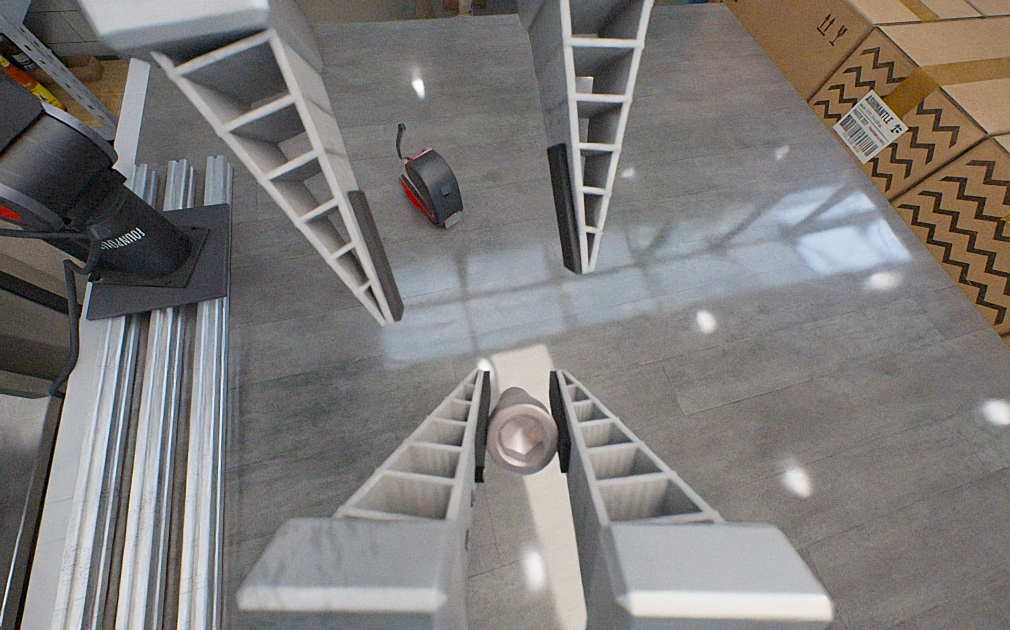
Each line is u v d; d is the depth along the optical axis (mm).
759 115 611
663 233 492
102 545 299
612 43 71
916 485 385
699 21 711
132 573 286
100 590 289
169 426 339
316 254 434
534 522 341
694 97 615
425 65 588
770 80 653
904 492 381
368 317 408
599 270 459
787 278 480
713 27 707
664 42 672
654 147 558
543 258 459
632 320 435
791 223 519
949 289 496
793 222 520
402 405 373
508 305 429
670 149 559
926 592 345
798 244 505
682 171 542
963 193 546
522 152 530
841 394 420
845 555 352
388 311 88
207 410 336
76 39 1375
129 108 503
